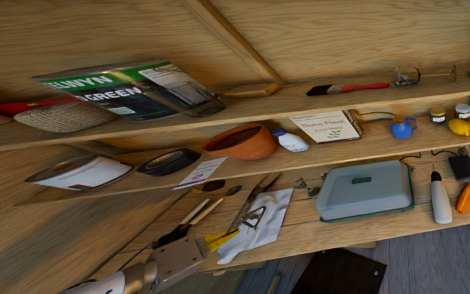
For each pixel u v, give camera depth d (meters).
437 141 0.581
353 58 0.515
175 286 0.737
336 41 0.469
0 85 0.433
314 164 0.527
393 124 0.582
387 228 0.612
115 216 0.634
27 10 0.337
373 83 0.438
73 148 0.585
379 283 0.921
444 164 0.855
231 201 0.753
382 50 0.509
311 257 1.053
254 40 0.438
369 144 0.592
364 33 0.464
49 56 0.401
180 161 0.543
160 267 0.346
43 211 0.519
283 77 0.530
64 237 0.540
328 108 0.354
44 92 0.461
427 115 0.781
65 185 0.460
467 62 0.587
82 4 0.342
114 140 0.626
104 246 0.601
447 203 0.522
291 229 0.632
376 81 0.482
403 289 0.901
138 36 0.396
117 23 0.373
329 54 0.495
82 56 0.410
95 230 0.591
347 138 0.607
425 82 0.447
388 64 0.548
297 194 0.761
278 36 0.439
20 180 0.498
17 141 0.318
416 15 0.448
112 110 0.322
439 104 0.734
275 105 0.382
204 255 0.392
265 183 0.828
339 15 0.422
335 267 0.994
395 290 0.899
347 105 0.357
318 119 0.510
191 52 0.438
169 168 0.525
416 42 0.505
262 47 0.454
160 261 0.354
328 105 0.363
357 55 0.509
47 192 0.501
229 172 0.521
